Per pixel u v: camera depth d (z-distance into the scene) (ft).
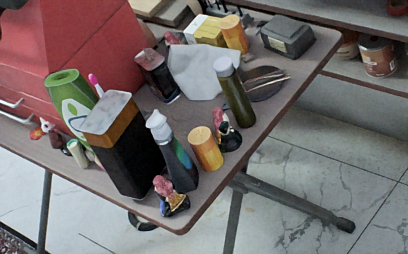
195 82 5.879
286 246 7.742
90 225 8.821
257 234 7.962
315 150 8.470
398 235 7.394
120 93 5.117
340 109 8.488
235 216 6.656
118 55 5.955
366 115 8.259
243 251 7.875
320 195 8.032
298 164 8.416
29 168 9.845
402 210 7.571
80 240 8.715
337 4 6.557
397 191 7.744
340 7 6.517
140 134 5.182
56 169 5.907
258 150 8.745
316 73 5.742
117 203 5.492
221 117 5.313
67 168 5.873
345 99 8.296
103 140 4.941
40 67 5.555
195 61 5.930
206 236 8.163
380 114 8.088
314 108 8.798
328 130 8.605
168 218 5.202
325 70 7.014
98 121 4.999
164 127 5.021
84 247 8.623
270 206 8.153
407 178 7.810
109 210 8.882
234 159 5.365
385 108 7.961
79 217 8.964
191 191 5.297
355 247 7.466
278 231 7.900
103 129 4.929
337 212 7.816
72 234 8.818
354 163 8.168
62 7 5.460
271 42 5.913
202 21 6.279
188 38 6.291
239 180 6.446
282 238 7.824
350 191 7.939
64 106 5.370
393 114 7.947
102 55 5.838
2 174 9.942
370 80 6.741
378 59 6.583
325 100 8.547
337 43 5.839
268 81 5.731
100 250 8.516
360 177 8.017
